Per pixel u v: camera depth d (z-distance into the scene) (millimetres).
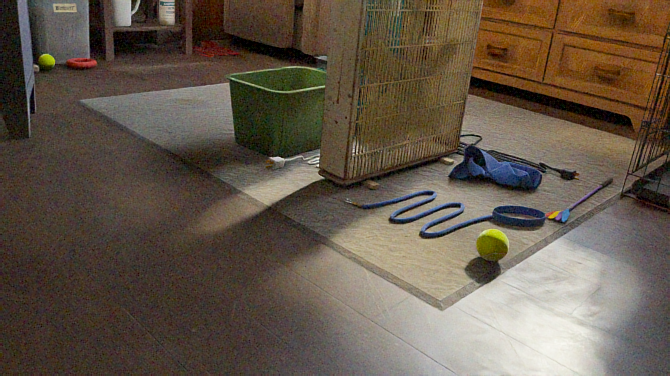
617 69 2293
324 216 1302
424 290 1048
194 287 1001
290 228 1245
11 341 822
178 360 823
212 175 1469
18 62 1534
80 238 1121
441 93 1611
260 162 1586
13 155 1490
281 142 1600
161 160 1551
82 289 962
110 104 1988
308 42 2904
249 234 1202
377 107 1506
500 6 2599
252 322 924
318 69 1922
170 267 1054
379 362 860
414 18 1454
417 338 923
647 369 894
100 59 2704
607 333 978
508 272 1149
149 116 1896
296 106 1581
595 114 2554
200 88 2310
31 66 1767
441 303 1016
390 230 1266
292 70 1849
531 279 1131
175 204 1304
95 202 1276
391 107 1471
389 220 1313
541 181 1648
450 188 1532
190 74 2560
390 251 1176
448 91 1740
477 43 2718
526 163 1780
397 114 1495
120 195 1322
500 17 2605
